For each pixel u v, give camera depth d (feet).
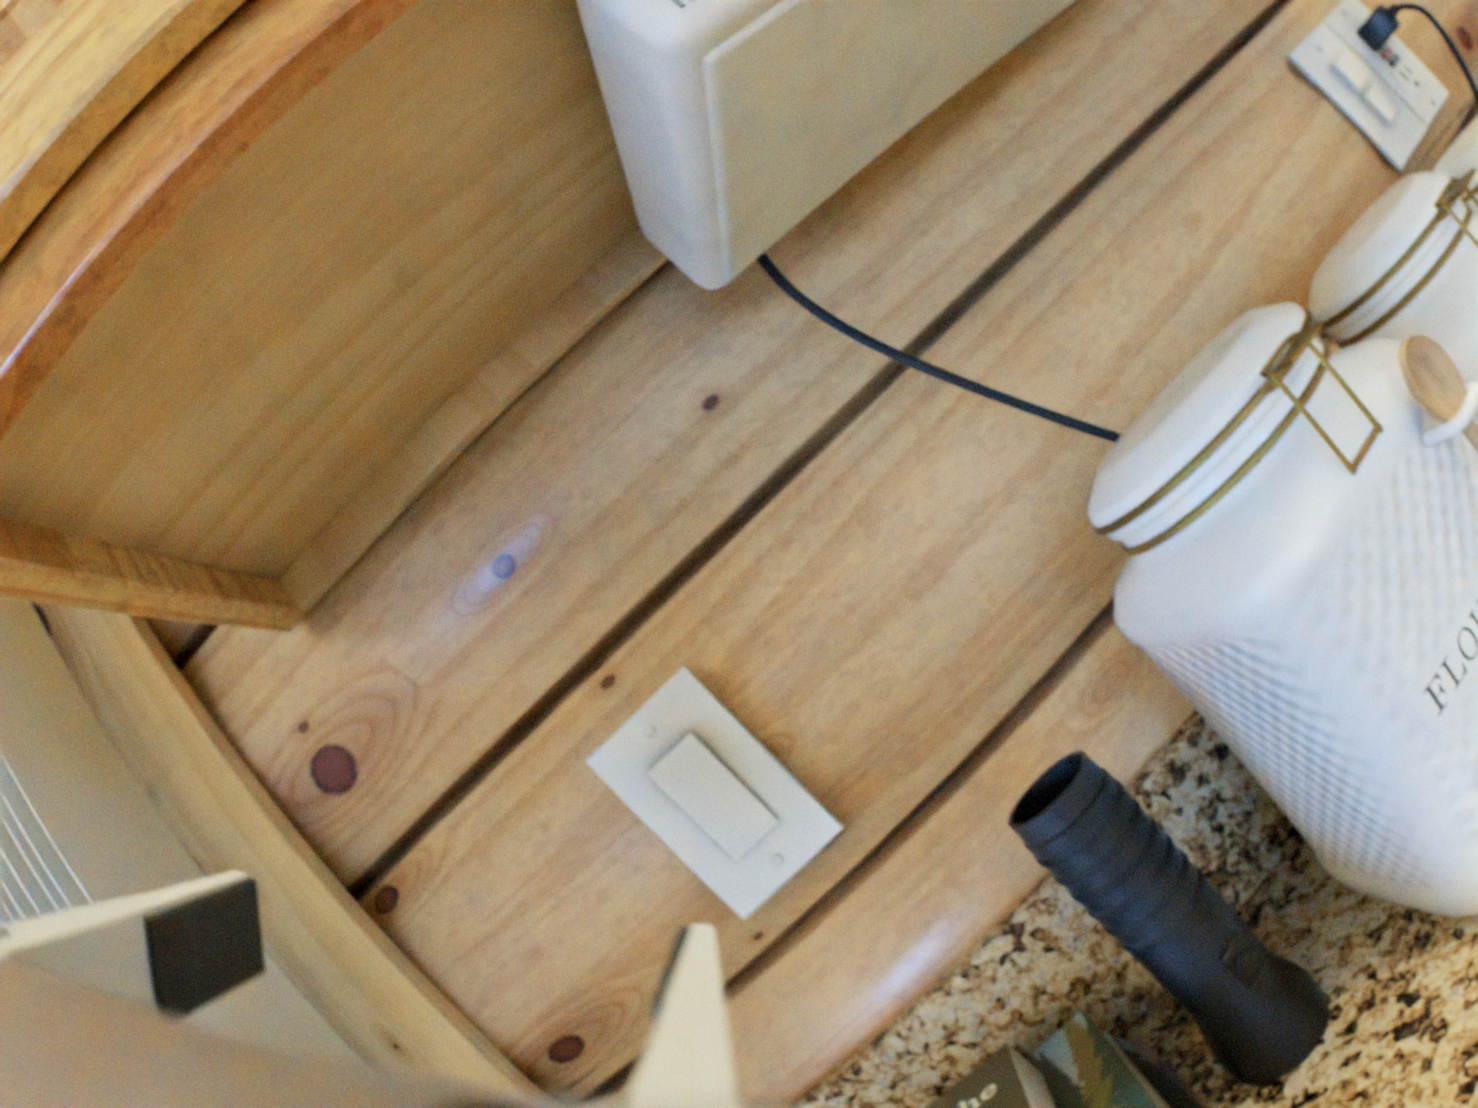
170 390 0.941
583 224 1.440
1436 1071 0.710
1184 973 0.996
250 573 1.429
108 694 1.493
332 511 1.518
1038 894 1.422
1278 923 1.263
